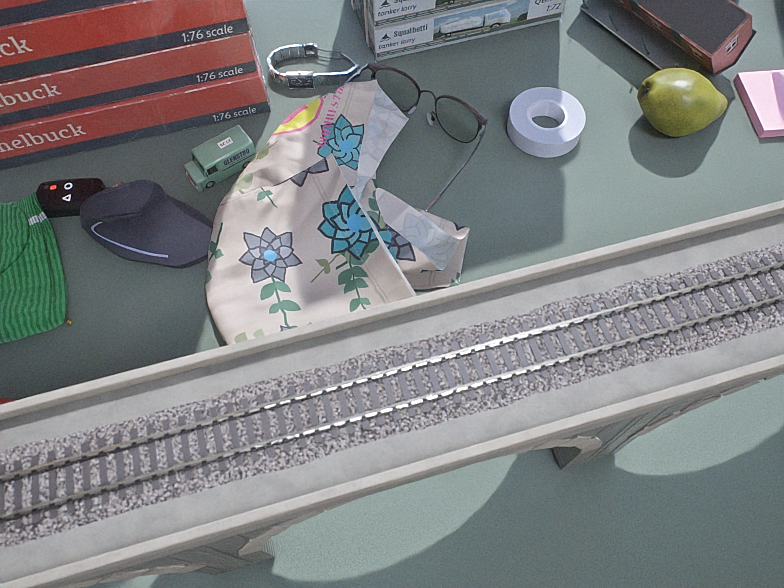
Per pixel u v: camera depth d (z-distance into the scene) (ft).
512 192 1.919
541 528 1.480
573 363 1.027
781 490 1.513
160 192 1.685
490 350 1.038
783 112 2.008
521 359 1.031
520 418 0.993
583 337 1.049
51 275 1.787
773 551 1.452
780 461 1.544
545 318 1.066
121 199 1.663
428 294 1.065
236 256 1.737
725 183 1.926
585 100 2.085
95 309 1.754
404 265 1.736
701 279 1.094
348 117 1.900
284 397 1.008
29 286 1.743
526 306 1.082
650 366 1.030
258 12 2.296
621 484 1.524
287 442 0.973
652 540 1.465
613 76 2.133
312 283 1.746
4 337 1.660
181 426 0.978
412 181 1.942
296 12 2.294
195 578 1.439
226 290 1.710
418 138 2.019
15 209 1.817
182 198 1.923
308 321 1.714
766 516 1.487
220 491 0.947
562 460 1.510
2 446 0.981
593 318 1.063
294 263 1.758
